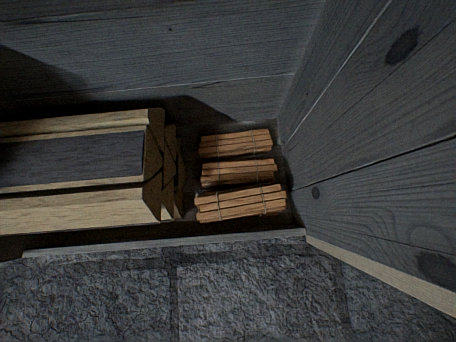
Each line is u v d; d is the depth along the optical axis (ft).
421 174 0.471
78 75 1.143
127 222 1.126
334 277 1.714
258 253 1.795
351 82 0.709
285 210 1.679
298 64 1.203
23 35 0.876
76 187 1.081
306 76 1.110
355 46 0.671
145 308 1.705
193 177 1.797
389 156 0.566
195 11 0.834
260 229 1.440
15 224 1.077
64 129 1.120
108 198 0.975
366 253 0.708
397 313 1.612
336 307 1.646
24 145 1.088
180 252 1.825
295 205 1.546
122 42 0.952
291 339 1.598
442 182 0.425
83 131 1.102
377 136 0.605
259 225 1.654
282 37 0.999
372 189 0.647
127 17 0.835
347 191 0.796
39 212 1.006
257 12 0.860
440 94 0.414
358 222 0.740
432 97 0.430
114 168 1.023
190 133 1.924
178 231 1.670
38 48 0.947
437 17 0.407
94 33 0.895
